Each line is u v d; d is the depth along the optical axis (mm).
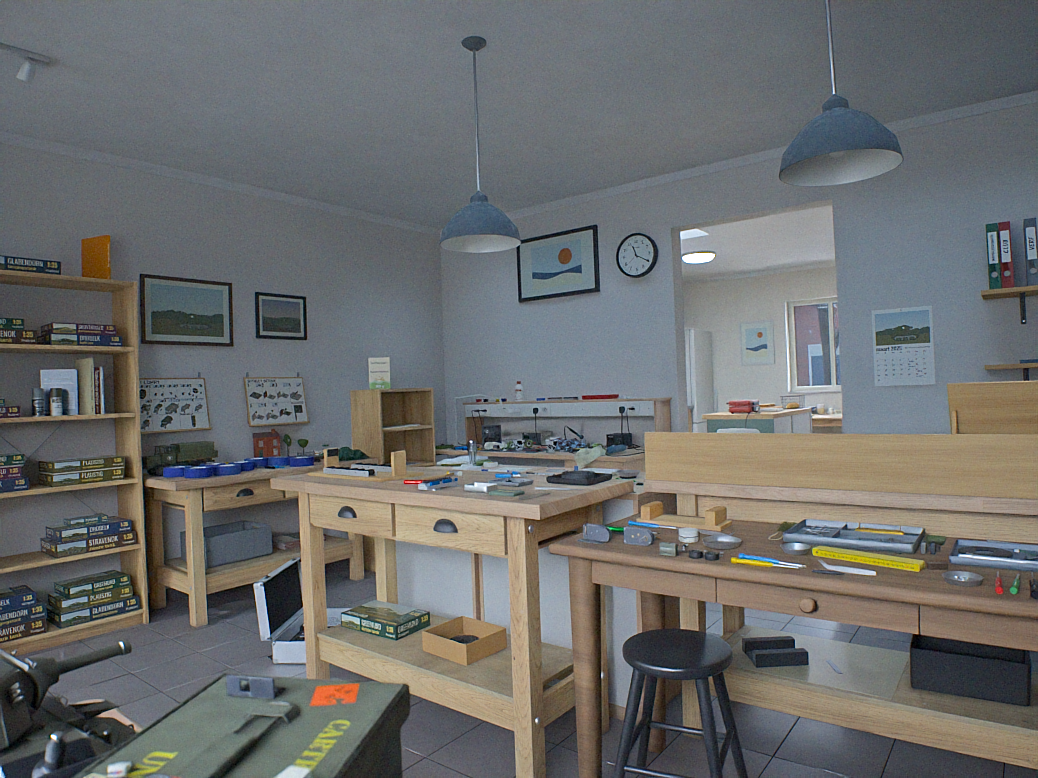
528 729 1878
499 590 2582
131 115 3109
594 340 4765
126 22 2326
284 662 2848
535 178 4366
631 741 1714
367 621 2499
